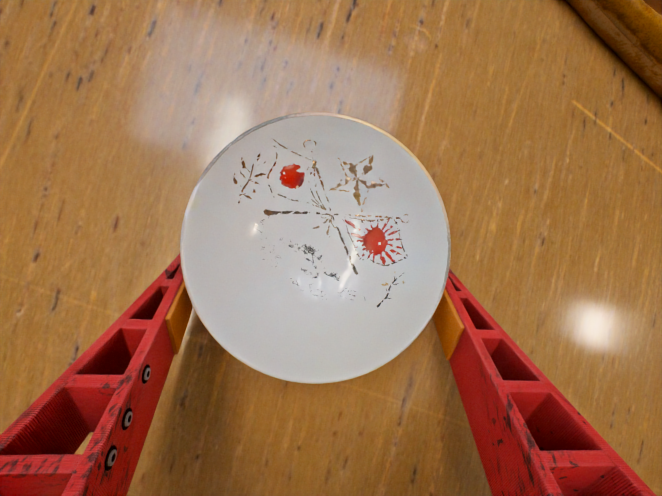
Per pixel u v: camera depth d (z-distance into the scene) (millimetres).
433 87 136
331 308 112
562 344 141
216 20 126
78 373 71
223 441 123
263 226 111
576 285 143
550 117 143
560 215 143
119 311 119
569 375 141
